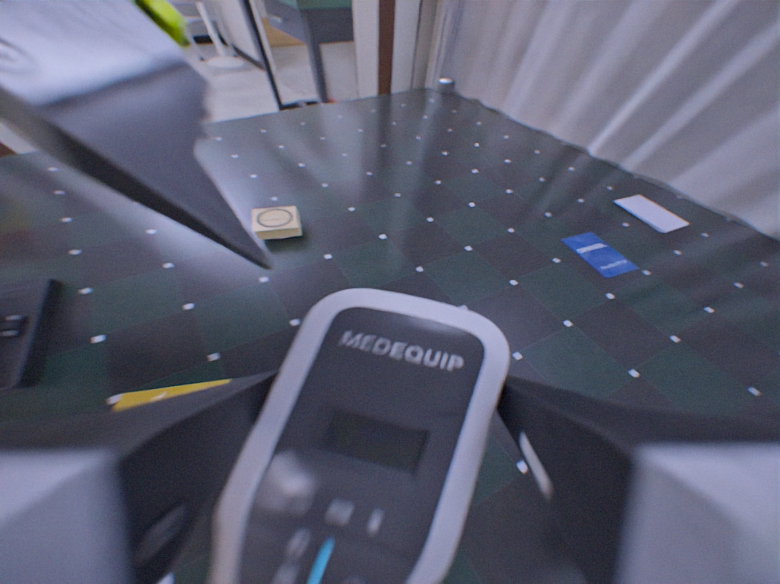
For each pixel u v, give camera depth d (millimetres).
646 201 413
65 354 236
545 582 170
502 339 80
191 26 2805
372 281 300
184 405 57
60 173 383
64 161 74
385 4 644
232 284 288
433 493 67
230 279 292
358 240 337
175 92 64
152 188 64
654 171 452
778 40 297
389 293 84
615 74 413
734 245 369
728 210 412
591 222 382
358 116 538
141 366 234
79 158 66
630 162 465
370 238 340
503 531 183
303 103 1883
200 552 169
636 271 331
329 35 1171
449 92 632
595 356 262
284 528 66
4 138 552
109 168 63
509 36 492
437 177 427
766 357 271
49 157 404
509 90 554
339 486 68
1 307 243
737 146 369
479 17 514
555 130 528
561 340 270
